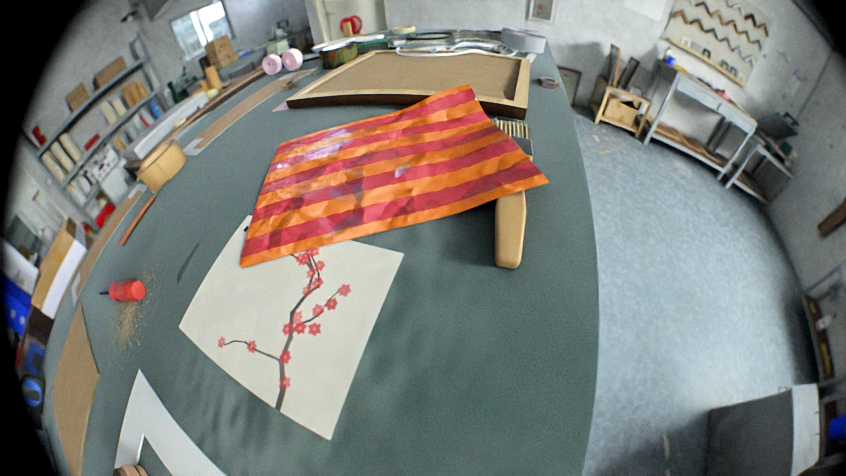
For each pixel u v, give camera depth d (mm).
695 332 917
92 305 126
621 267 1152
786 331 775
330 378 124
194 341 128
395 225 183
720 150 1828
